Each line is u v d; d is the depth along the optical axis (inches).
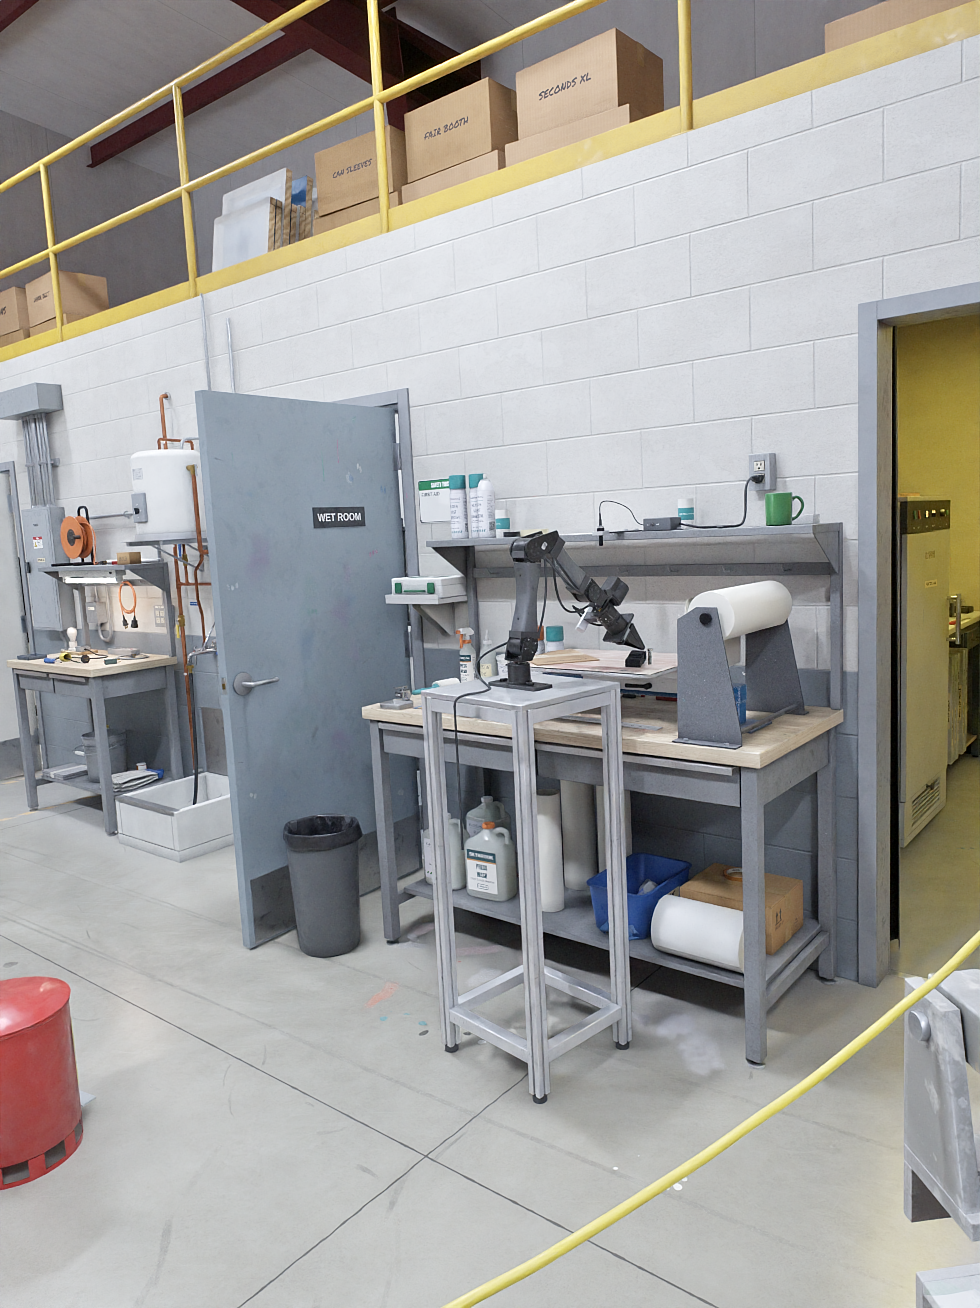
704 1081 99.59
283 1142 93.02
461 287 144.21
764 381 116.51
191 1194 86.24
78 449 221.57
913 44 103.12
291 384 171.54
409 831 162.63
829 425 112.26
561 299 133.31
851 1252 75.64
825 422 112.51
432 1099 98.83
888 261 105.85
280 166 348.63
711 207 117.87
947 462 220.04
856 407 110.05
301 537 141.13
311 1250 78.74
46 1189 87.91
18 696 212.42
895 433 116.60
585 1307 71.62
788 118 110.64
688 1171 19.72
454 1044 107.41
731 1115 93.71
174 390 194.47
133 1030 116.00
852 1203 80.98
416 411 153.29
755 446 118.31
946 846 164.72
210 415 127.69
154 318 195.61
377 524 153.72
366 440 151.04
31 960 137.33
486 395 143.89
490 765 120.16
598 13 260.72
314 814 145.26
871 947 116.73
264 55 284.20
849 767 116.10
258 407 133.96
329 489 145.19
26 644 249.74
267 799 137.90
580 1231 18.67
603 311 129.35
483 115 157.06
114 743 207.09
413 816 163.31
